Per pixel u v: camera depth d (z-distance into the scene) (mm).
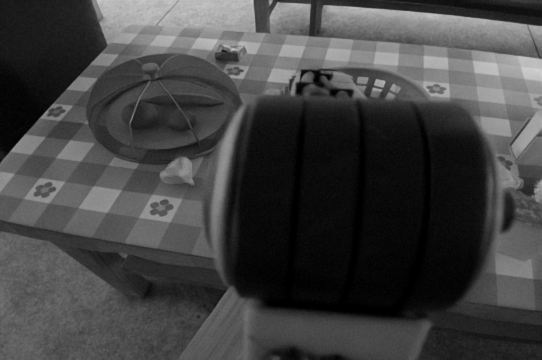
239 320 597
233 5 2711
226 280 96
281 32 2455
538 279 611
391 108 92
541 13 1941
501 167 751
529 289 601
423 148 82
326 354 100
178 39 1113
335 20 2525
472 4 1996
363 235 79
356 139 83
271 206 80
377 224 78
